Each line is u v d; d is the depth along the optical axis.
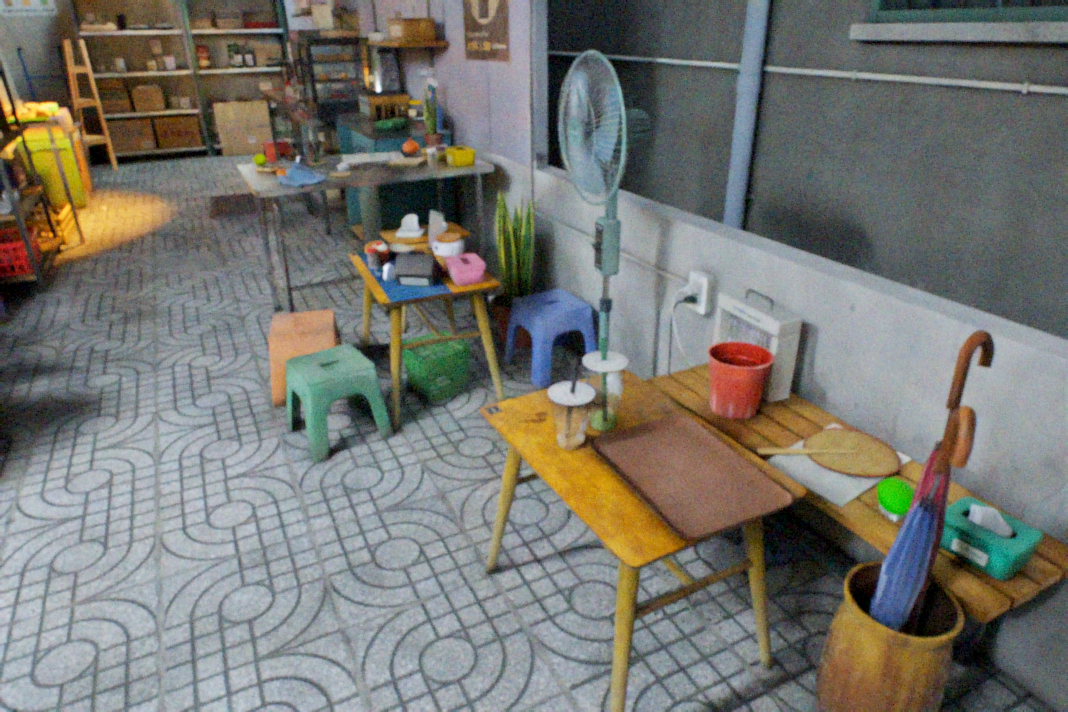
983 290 2.303
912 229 2.486
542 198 3.082
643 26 3.604
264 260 4.368
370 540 1.970
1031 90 2.037
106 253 4.552
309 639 1.654
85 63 6.770
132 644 1.647
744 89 2.936
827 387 1.832
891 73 2.435
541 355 2.651
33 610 1.748
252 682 1.547
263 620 1.709
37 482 2.246
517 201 3.323
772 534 1.911
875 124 2.531
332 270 4.170
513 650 1.617
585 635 1.654
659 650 1.611
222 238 4.842
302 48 4.466
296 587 1.808
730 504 1.298
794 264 1.846
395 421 2.491
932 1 2.219
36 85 7.340
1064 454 1.335
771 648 1.612
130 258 4.445
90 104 6.859
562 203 2.926
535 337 2.655
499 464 2.303
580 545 1.939
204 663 1.595
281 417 2.600
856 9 2.505
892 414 1.667
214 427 2.542
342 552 1.927
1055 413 1.334
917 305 1.555
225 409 2.661
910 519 1.050
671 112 3.545
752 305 1.852
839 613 1.265
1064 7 1.904
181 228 5.101
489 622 1.694
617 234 2.157
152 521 2.059
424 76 4.131
